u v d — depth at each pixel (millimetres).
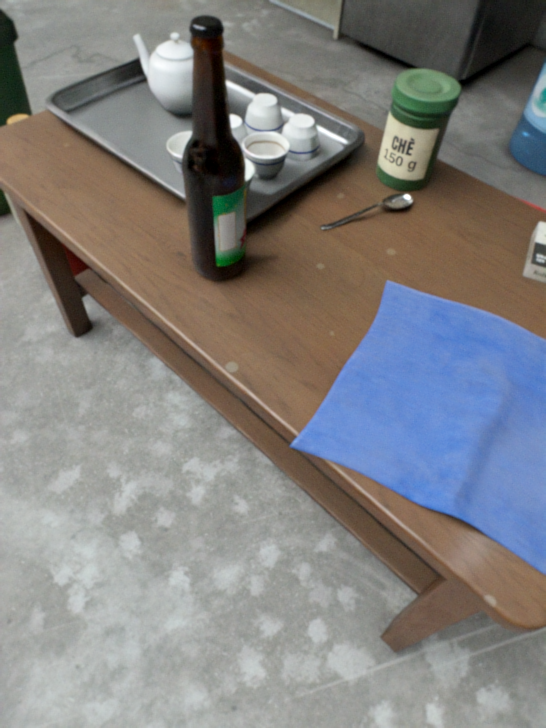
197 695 720
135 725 697
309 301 594
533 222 695
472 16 1550
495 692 736
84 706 707
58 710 703
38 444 932
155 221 665
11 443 931
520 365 551
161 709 709
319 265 629
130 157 697
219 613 782
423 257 646
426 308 594
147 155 742
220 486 900
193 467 919
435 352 557
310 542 850
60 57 1788
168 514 867
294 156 746
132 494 885
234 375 529
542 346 568
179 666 739
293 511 879
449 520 449
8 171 713
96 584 799
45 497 876
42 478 895
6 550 823
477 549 436
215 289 599
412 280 621
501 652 767
